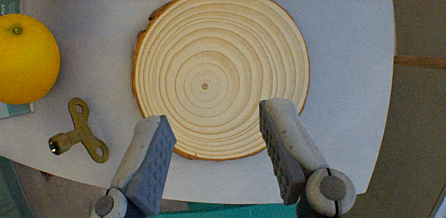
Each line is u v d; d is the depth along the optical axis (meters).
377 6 0.090
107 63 0.112
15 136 0.137
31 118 0.129
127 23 0.106
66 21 0.107
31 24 0.071
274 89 0.099
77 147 0.129
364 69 0.101
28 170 1.107
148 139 0.057
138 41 0.098
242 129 0.105
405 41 0.493
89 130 0.114
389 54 0.097
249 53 0.096
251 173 0.122
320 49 0.101
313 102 0.109
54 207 1.166
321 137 0.113
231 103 0.102
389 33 0.093
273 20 0.091
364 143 0.112
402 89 0.535
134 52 0.100
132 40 0.108
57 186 1.094
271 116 0.056
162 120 0.066
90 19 0.106
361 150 0.113
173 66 0.100
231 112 0.103
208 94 0.102
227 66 0.098
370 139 0.111
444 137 0.335
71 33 0.109
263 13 0.091
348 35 0.098
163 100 0.105
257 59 0.096
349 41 0.098
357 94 0.105
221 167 0.122
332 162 0.117
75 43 0.111
